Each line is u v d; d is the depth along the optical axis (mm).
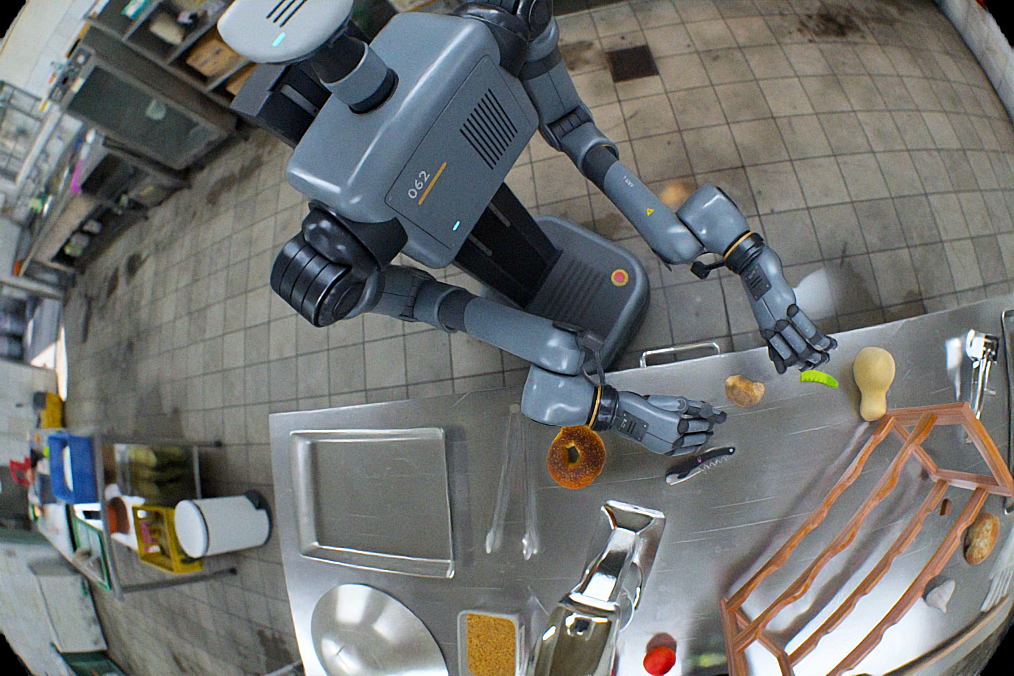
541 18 534
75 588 2666
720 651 619
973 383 509
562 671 344
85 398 3102
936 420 410
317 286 514
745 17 1593
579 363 617
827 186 1397
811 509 618
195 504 1685
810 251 1398
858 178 1351
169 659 2260
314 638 873
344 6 307
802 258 1406
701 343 820
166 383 2497
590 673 341
